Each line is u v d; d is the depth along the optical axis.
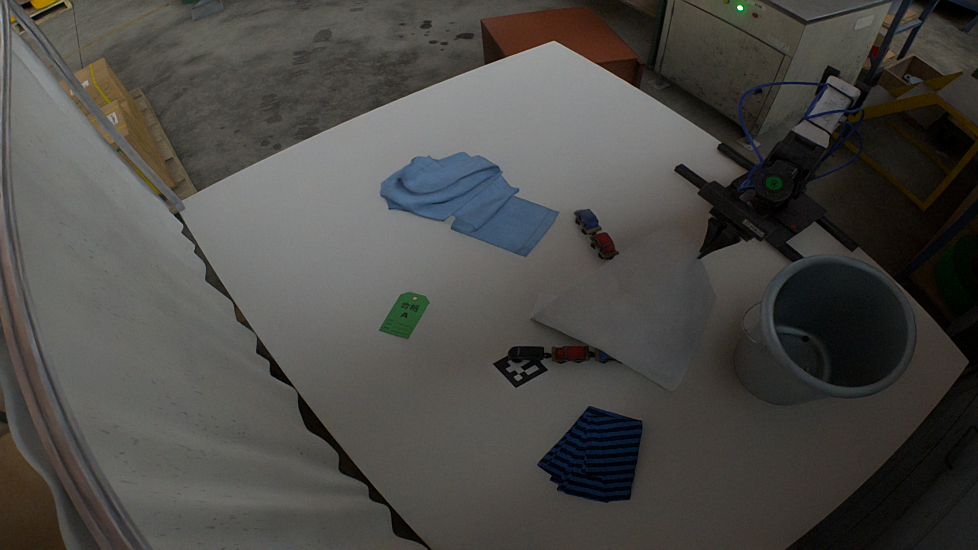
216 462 0.478
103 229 0.650
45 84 0.726
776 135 2.314
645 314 0.970
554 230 1.205
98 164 0.822
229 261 1.211
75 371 0.357
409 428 1.003
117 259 0.631
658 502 0.903
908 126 2.353
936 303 1.722
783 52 1.734
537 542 0.881
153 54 2.987
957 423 1.119
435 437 0.992
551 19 2.127
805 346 1.029
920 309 1.050
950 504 0.763
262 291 1.167
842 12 1.587
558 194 1.254
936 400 0.934
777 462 0.919
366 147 1.361
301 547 0.496
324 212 1.264
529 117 1.384
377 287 1.157
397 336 1.099
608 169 1.284
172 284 0.819
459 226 1.211
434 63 2.656
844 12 1.594
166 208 1.289
